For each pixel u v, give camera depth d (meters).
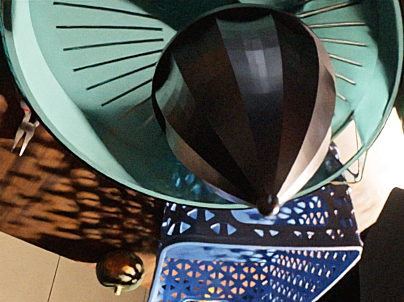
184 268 0.475
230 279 0.444
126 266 0.485
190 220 0.246
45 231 0.532
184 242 0.236
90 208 0.453
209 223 0.241
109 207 0.440
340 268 0.222
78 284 2.020
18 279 1.925
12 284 1.901
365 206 0.287
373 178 0.251
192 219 0.246
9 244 2.004
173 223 0.255
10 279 1.911
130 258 0.491
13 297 1.868
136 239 0.484
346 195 0.212
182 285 0.462
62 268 2.036
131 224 0.457
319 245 0.197
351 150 0.244
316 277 0.274
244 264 0.448
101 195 0.425
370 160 0.238
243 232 0.227
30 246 2.038
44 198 0.463
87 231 0.500
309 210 0.322
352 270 1.672
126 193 0.409
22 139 0.385
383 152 0.220
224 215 0.240
